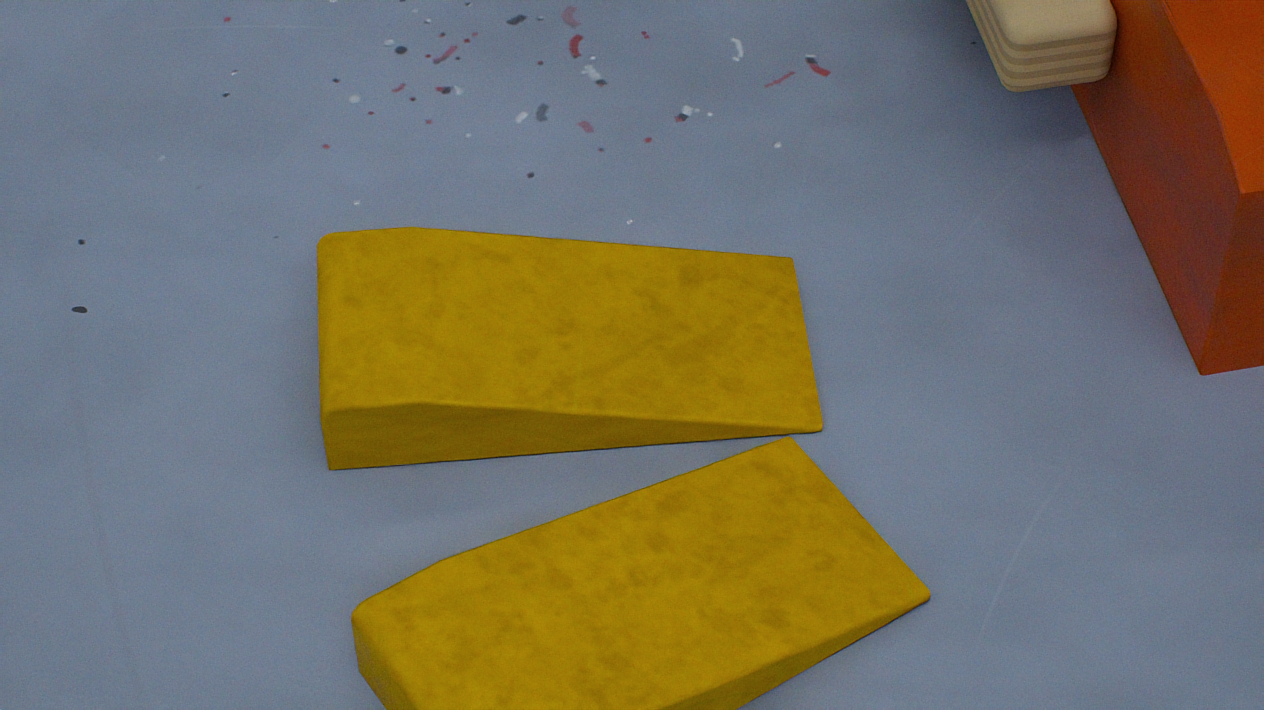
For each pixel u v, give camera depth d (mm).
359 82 605
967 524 519
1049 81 563
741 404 533
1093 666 496
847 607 499
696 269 556
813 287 561
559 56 610
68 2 625
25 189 584
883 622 501
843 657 499
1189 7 528
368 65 609
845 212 575
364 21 619
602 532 503
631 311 544
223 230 575
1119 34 559
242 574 514
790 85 602
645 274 552
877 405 539
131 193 583
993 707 491
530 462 531
